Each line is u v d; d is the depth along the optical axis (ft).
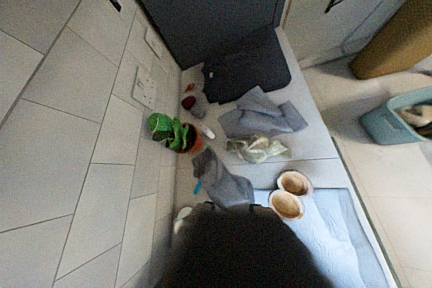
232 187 1.164
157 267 1.074
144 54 1.328
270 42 1.381
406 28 2.263
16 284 0.446
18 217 0.470
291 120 1.154
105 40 0.918
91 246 0.665
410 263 2.187
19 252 0.461
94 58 0.823
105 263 0.714
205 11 1.443
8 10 0.517
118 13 1.071
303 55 3.626
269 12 1.482
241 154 1.240
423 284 2.077
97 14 0.888
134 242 0.904
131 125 1.030
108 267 0.726
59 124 0.615
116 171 0.854
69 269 0.576
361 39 3.226
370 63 2.943
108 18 0.969
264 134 1.224
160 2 1.349
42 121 0.563
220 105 1.594
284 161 1.095
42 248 0.512
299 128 1.096
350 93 3.323
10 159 0.471
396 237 2.330
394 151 2.669
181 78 2.148
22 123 0.510
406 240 2.274
